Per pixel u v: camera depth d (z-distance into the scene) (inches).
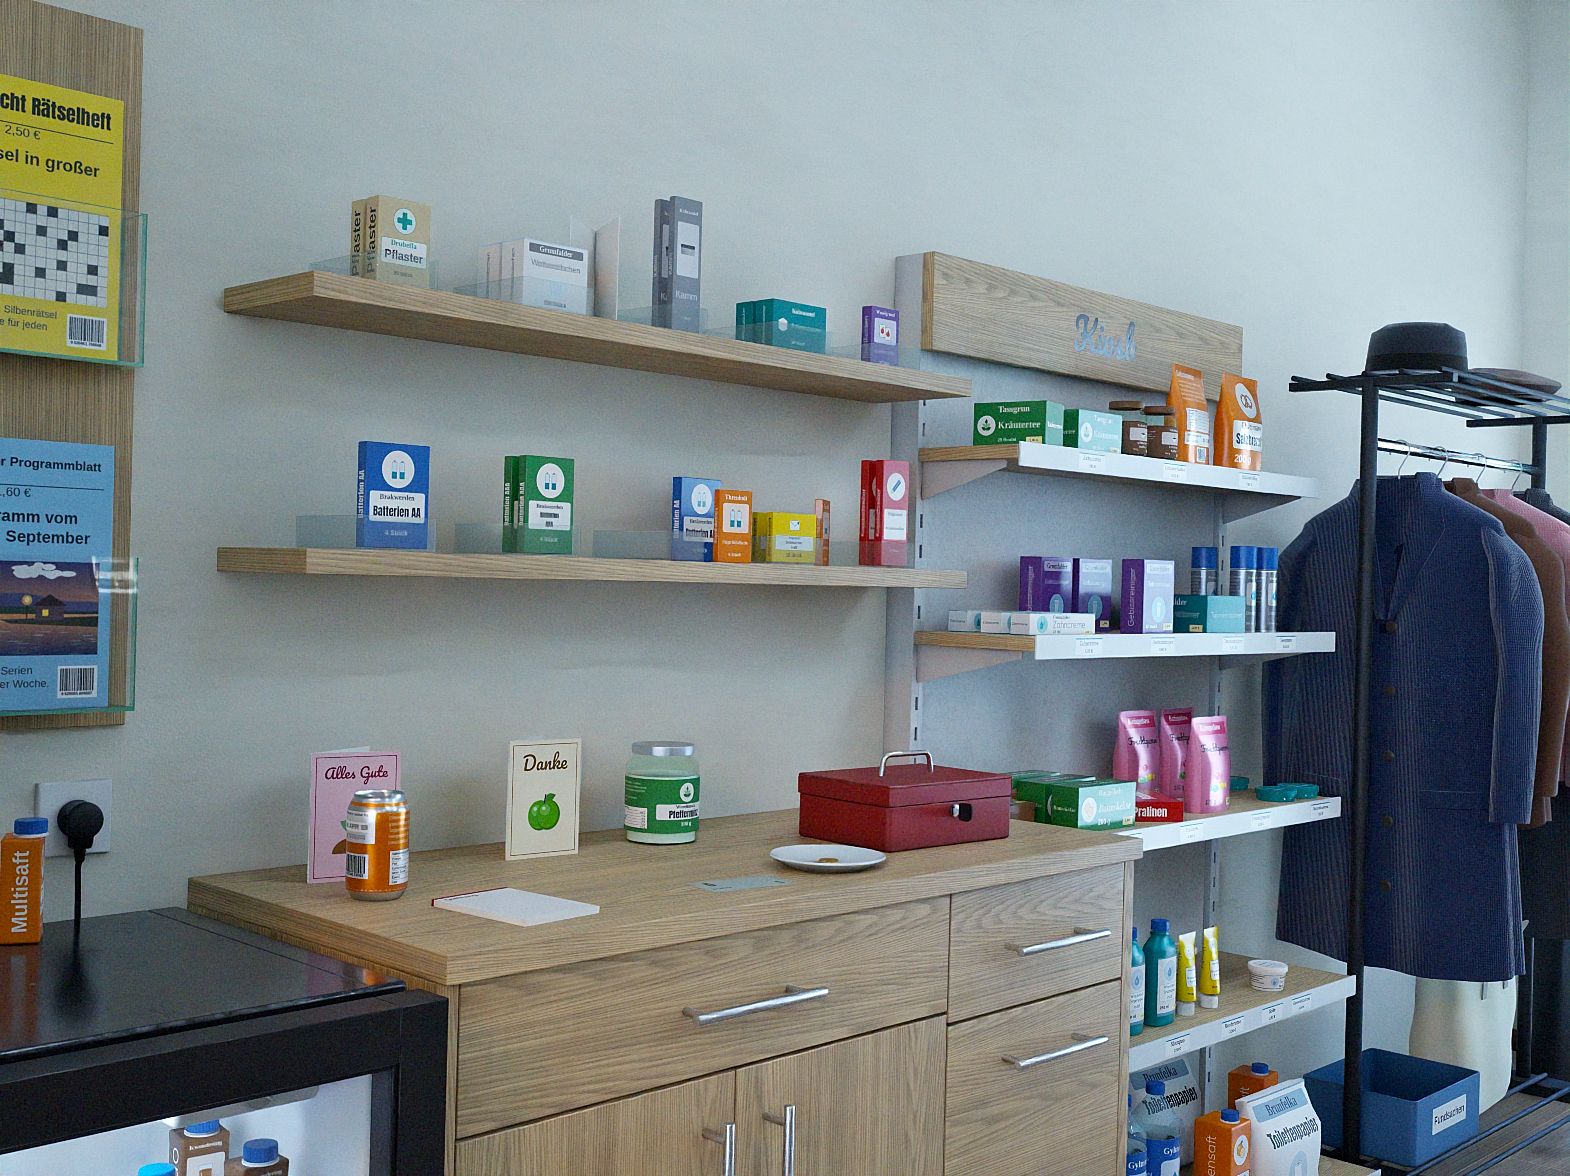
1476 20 177.08
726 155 100.14
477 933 66.56
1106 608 120.67
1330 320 154.99
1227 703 142.97
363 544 75.68
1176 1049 110.79
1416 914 132.90
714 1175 73.57
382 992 61.16
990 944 87.43
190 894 76.60
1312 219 152.18
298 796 80.78
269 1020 56.59
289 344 80.01
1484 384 147.53
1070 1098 92.86
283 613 80.04
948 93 114.88
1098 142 127.78
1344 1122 132.41
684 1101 72.22
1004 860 87.46
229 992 59.53
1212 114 139.52
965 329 111.29
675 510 94.36
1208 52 138.89
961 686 114.20
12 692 68.94
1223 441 126.14
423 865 81.49
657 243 89.50
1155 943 113.29
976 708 115.42
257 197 78.71
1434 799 132.06
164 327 75.60
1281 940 141.25
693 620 98.91
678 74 97.31
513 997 65.66
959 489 113.66
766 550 94.54
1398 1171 130.77
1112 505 126.84
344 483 82.25
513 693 89.73
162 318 75.53
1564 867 148.03
